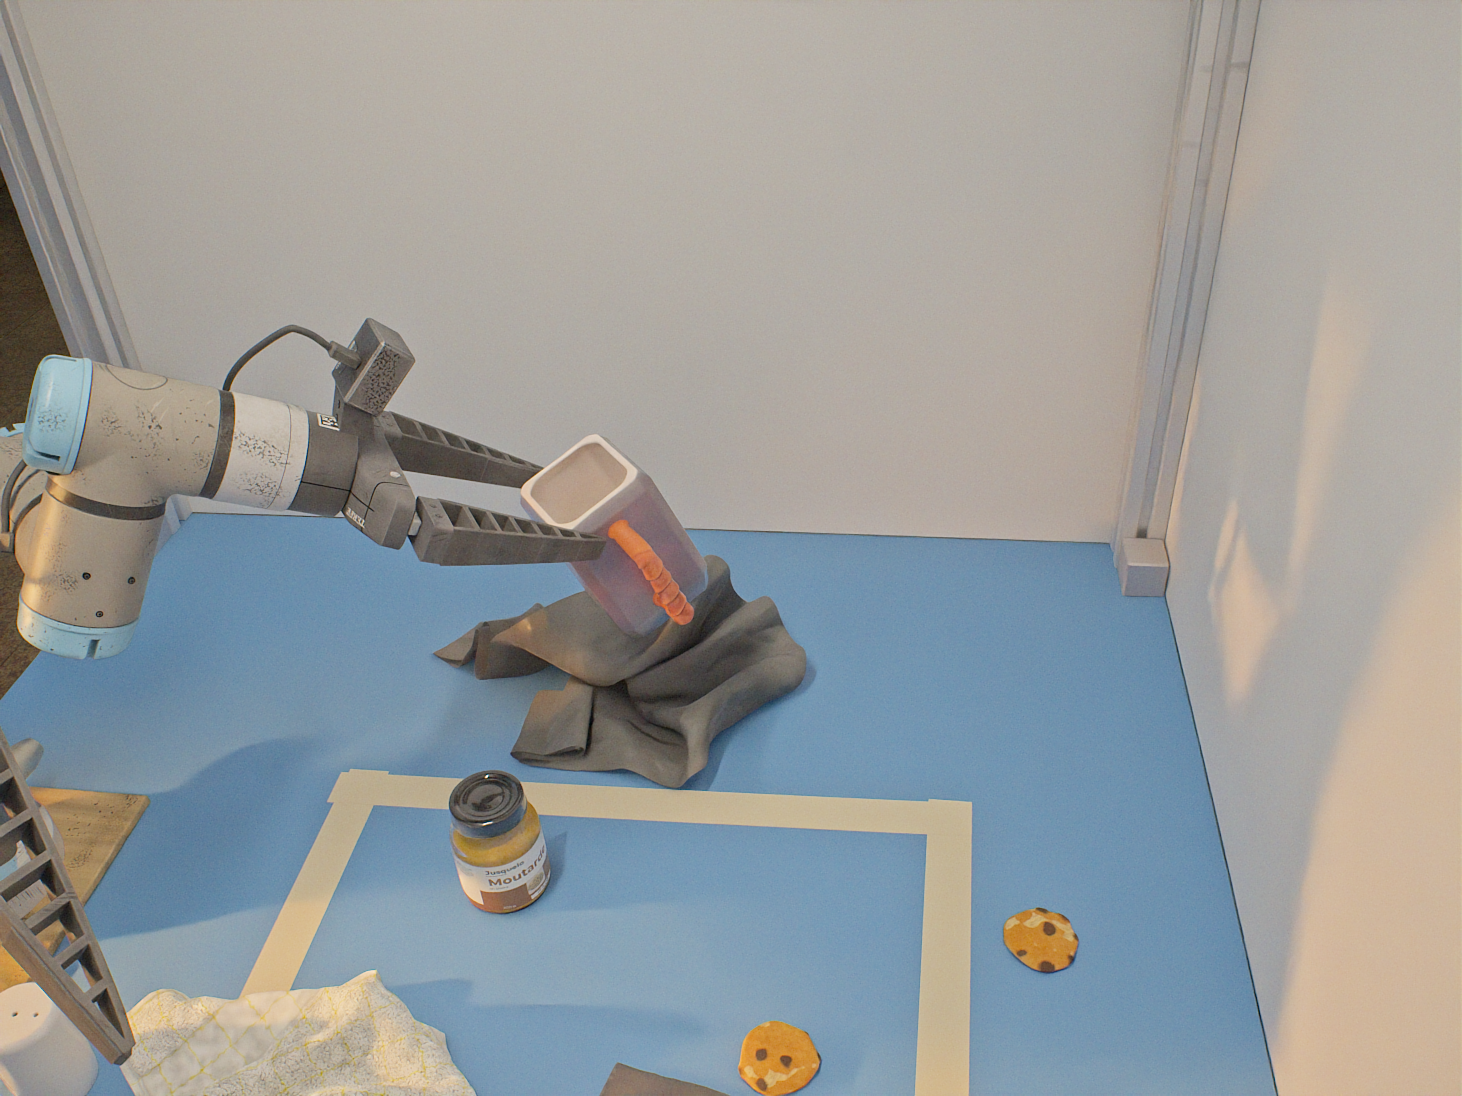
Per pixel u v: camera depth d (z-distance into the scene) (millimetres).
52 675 1065
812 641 1066
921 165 973
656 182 1005
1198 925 819
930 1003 780
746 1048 751
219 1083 727
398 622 1107
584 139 990
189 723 1011
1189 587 1008
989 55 918
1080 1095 726
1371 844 599
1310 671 702
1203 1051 745
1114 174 960
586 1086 743
